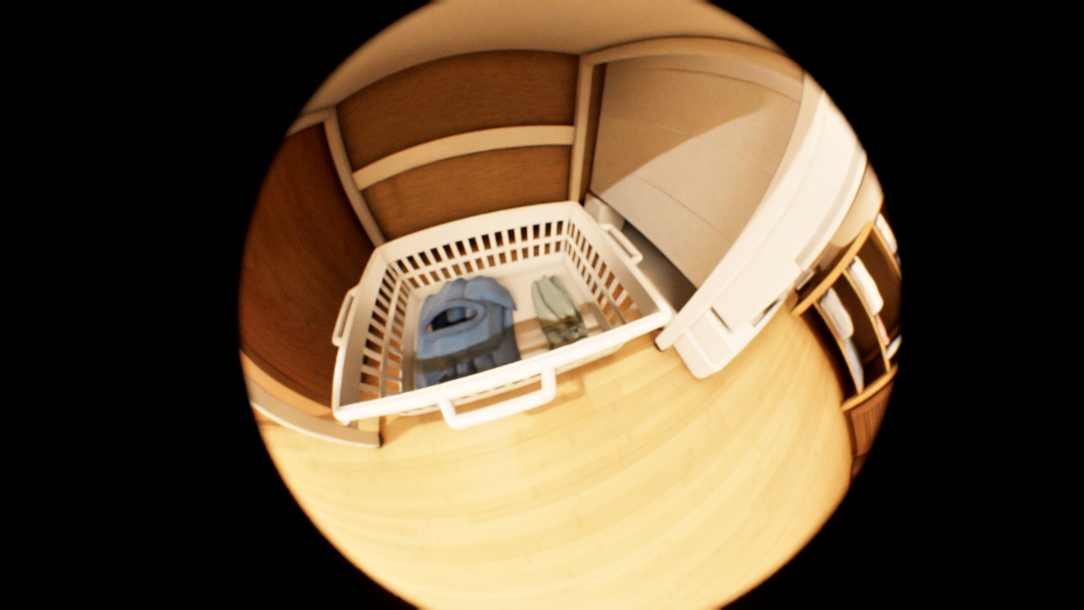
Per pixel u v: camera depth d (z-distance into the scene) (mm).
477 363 322
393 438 232
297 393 94
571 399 323
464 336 290
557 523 196
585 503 219
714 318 303
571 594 103
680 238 324
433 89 209
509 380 180
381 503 146
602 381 346
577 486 236
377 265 281
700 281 310
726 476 227
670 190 303
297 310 129
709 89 138
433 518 165
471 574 108
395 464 205
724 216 227
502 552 152
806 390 315
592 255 385
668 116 229
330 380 178
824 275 429
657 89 211
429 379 257
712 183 223
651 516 200
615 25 95
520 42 164
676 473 244
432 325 360
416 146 285
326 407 148
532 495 222
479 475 230
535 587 110
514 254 544
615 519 201
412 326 361
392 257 317
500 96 291
